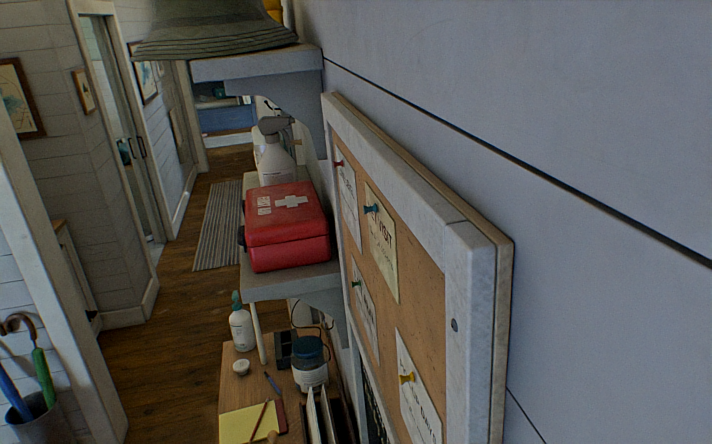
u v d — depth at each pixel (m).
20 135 2.772
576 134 0.156
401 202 0.306
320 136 0.795
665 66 0.118
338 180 0.643
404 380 0.364
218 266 4.099
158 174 4.444
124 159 4.574
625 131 0.135
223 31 0.720
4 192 1.810
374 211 0.403
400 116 0.357
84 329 2.214
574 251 0.168
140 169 4.278
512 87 0.191
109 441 2.362
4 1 2.526
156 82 5.109
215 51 0.700
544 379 0.204
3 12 2.543
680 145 0.117
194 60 0.686
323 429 1.242
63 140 2.850
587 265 0.162
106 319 3.341
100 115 3.200
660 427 0.140
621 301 0.148
